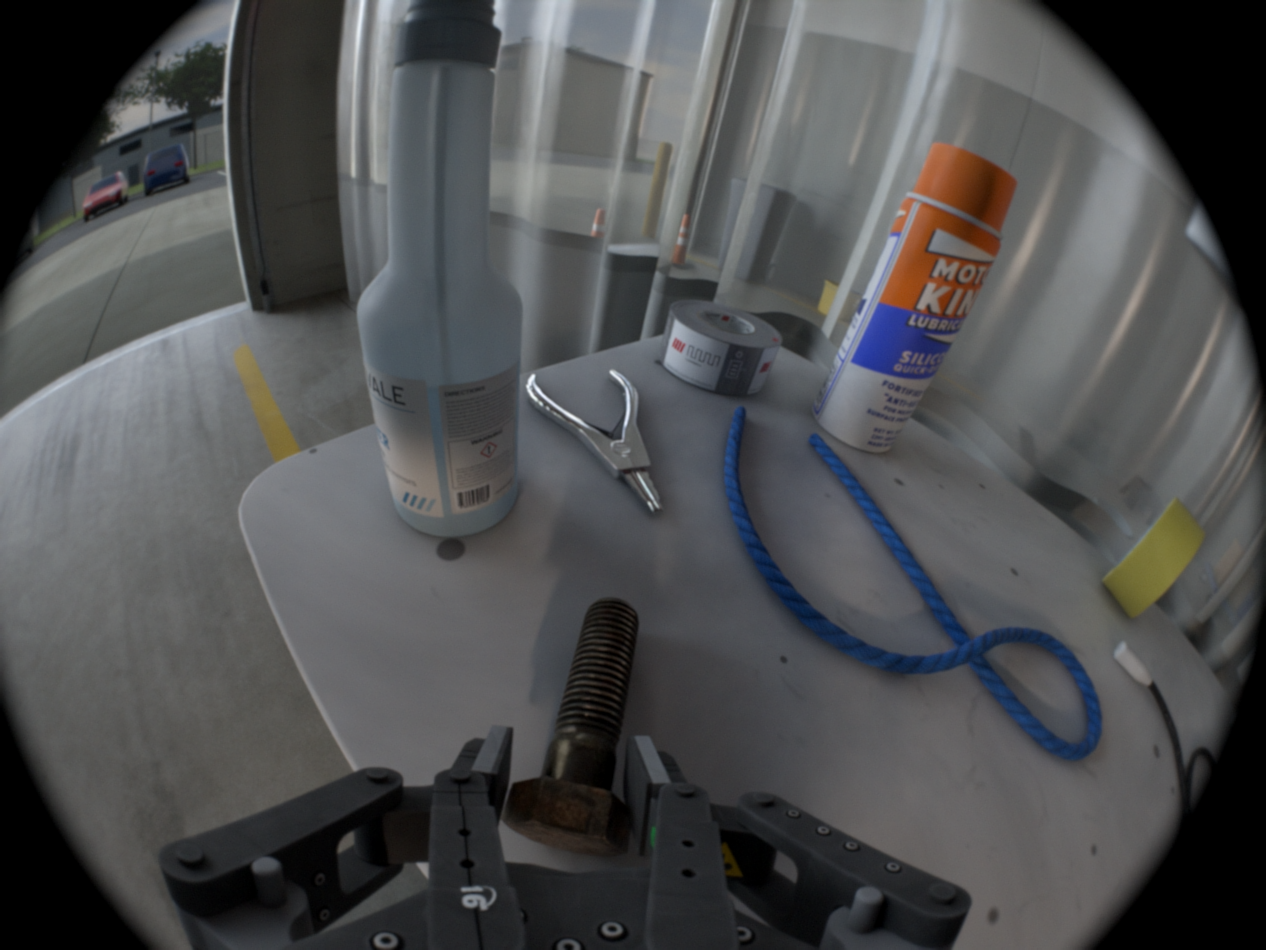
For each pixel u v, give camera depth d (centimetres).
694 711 17.2
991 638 19.8
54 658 55.7
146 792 49.6
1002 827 13.8
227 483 110.6
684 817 8.5
